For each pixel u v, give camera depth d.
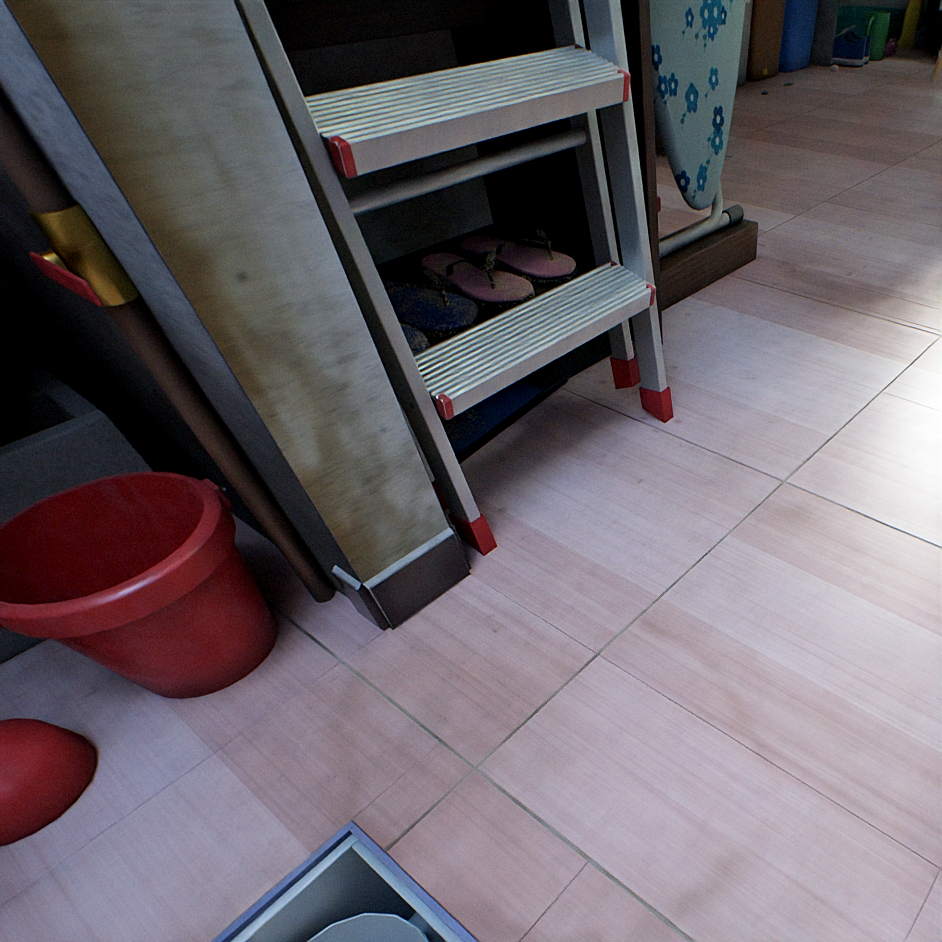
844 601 0.743
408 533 0.675
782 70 2.869
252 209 0.435
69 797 0.572
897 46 3.288
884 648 0.697
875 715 0.641
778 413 1.009
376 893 0.629
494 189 1.134
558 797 0.583
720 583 0.763
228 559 0.609
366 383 0.559
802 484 0.889
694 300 1.287
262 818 0.570
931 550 0.800
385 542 0.656
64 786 0.569
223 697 0.656
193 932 0.508
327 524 0.594
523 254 1.035
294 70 0.882
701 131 1.093
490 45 0.955
